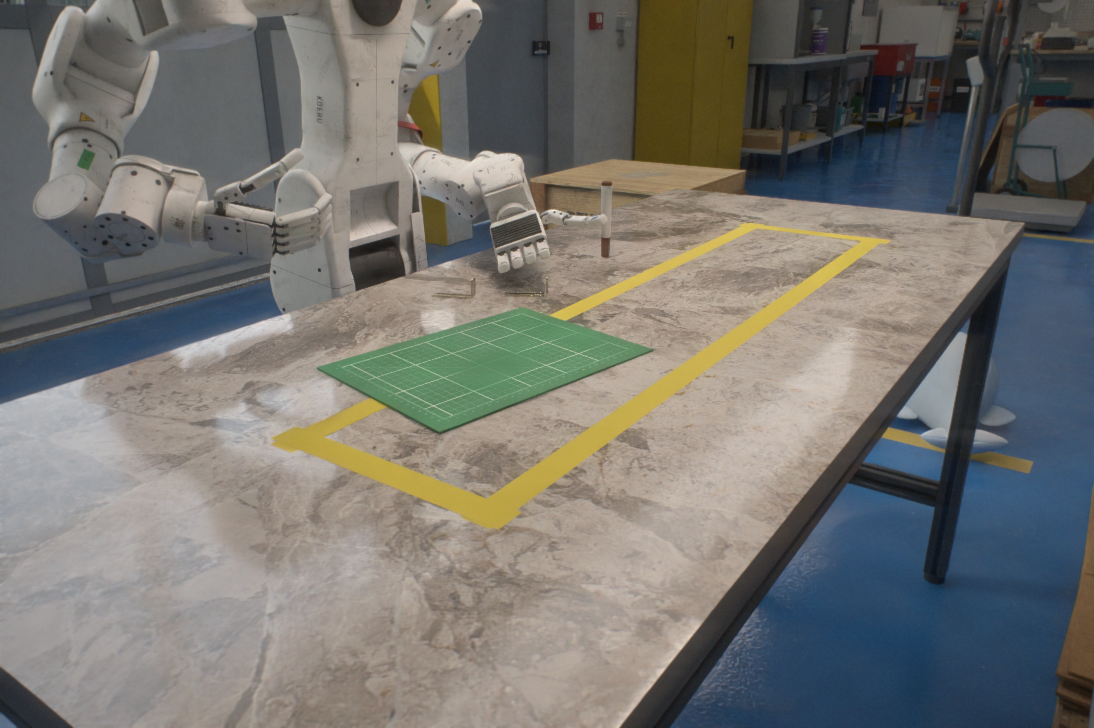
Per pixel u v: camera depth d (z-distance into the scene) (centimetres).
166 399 83.0
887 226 152.5
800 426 76.2
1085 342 315.5
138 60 120.3
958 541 194.5
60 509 64.1
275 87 388.7
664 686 47.9
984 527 199.9
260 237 109.2
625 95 589.4
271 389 85.1
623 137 599.0
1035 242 460.9
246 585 55.0
